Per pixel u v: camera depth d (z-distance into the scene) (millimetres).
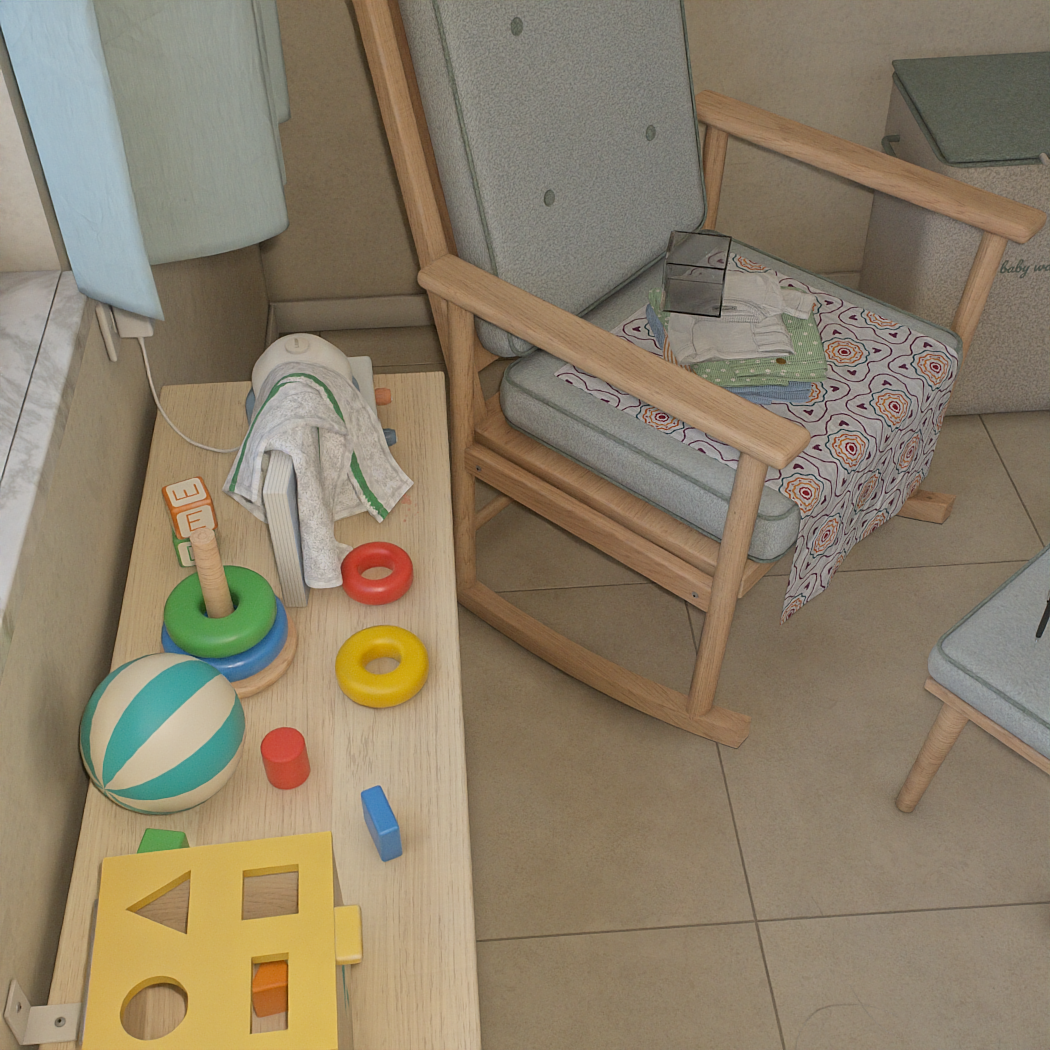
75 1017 998
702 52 2326
